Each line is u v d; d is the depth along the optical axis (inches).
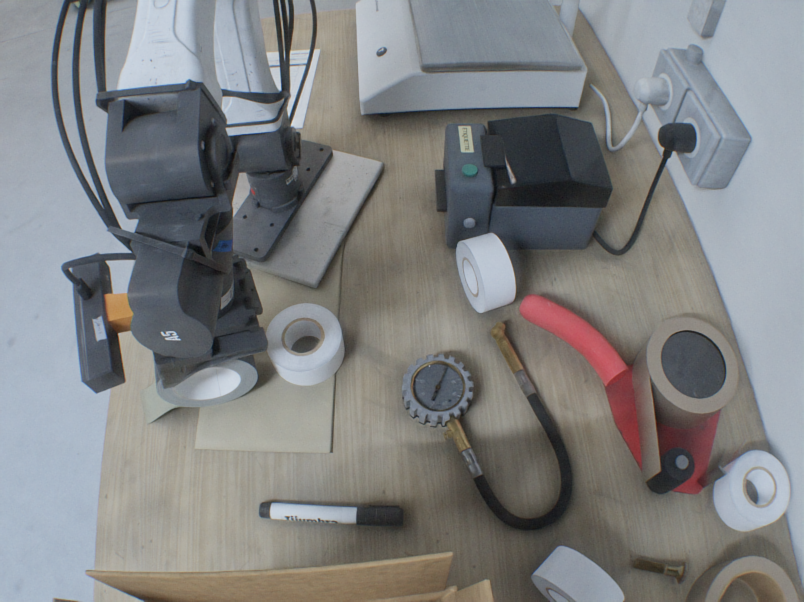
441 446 22.48
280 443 22.66
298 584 11.43
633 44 32.41
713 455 21.64
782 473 19.60
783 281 20.86
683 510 20.54
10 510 53.46
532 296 23.91
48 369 62.86
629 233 27.72
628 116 32.43
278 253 26.97
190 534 20.71
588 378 23.76
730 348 21.87
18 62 101.69
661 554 19.70
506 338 24.25
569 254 27.10
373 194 29.32
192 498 21.48
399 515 20.38
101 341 16.46
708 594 17.05
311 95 33.76
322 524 20.96
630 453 21.96
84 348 16.35
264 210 27.88
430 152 30.82
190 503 21.37
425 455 22.31
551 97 31.26
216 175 13.76
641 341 24.58
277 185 26.41
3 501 53.96
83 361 16.12
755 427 22.12
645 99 25.53
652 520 20.45
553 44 29.63
